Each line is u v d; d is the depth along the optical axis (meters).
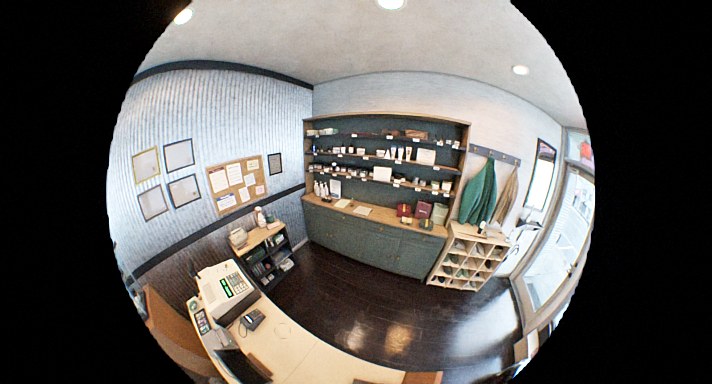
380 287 1.479
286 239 1.533
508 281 0.912
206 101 0.553
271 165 1.417
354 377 0.250
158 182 0.307
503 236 0.902
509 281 0.900
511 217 0.923
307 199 1.889
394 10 0.300
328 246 2.062
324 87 1.576
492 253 0.948
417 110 1.207
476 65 0.521
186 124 0.458
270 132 1.310
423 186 1.340
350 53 0.862
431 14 0.246
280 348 0.353
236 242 0.983
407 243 1.400
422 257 1.361
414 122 1.249
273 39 0.508
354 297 1.349
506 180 0.895
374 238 1.588
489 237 0.955
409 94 1.177
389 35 0.560
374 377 0.244
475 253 1.033
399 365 0.524
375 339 0.839
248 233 1.201
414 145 1.335
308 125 1.748
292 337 0.439
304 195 2.017
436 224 1.334
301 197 1.943
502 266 1.060
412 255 1.416
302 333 0.478
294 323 0.529
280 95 1.256
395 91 1.231
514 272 0.884
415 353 0.612
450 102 1.000
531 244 0.710
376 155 1.495
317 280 1.557
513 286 0.770
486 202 0.992
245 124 0.996
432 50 0.604
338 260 1.929
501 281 0.993
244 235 1.076
